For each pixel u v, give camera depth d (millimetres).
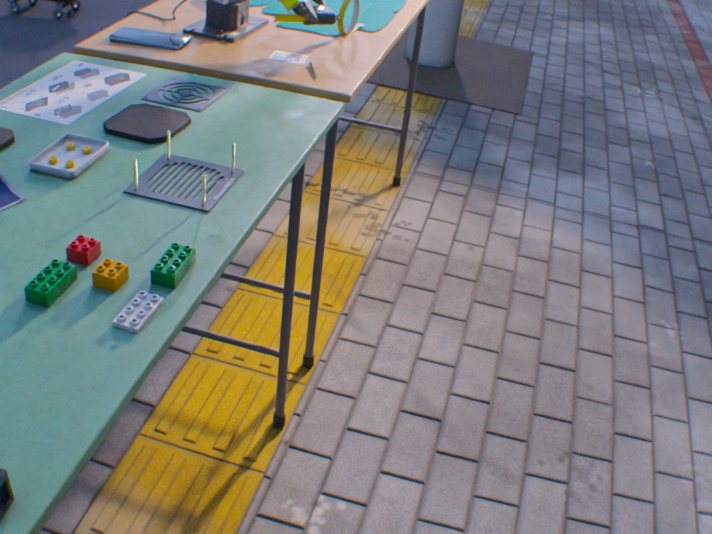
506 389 1979
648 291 2424
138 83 1441
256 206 1113
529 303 2302
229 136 1289
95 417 749
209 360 1954
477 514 1635
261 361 1969
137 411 1775
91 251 950
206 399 1838
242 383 1900
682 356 2172
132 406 1786
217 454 1703
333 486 1664
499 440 1826
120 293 916
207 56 1591
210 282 961
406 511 1626
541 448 1816
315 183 2763
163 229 1039
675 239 2728
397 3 2068
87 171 1147
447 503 1654
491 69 3964
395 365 2012
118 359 822
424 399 1918
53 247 977
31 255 957
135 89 1416
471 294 2307
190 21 1777
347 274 2322
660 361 2136
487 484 1709
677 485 1748
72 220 1033
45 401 757
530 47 4415
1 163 1142
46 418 738
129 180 1137
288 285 1578
